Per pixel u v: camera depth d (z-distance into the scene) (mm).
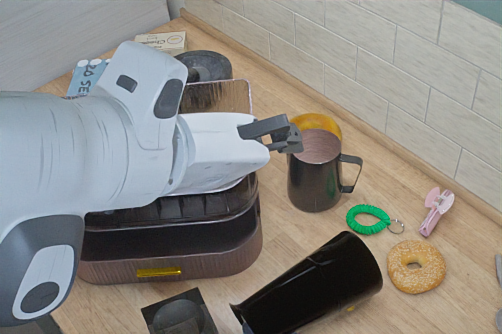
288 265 861
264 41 1150
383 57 904
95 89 452
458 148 875
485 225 881
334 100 1071
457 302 793
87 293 850
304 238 893
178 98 436
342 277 741
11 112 348
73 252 400
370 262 746
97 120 403
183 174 474
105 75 450
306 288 737
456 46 772
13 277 372
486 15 335
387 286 822
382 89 947
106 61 1143
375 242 877
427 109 888
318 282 739
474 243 860
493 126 793
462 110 827
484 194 879
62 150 367
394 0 819
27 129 350
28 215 371
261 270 859
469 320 771
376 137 1020
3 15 1089
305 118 1033
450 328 766
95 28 1251
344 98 1043
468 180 893
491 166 838
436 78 836
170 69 419
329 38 986
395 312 792
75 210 402
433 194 873
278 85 1155
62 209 390
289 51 1101
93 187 403
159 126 431
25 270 372
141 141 420
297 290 737
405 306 797
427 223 855
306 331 784
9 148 339
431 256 819
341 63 997
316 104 1107
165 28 1334
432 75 839
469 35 743
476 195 896
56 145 364
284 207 939
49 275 393
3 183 340
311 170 859
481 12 337
